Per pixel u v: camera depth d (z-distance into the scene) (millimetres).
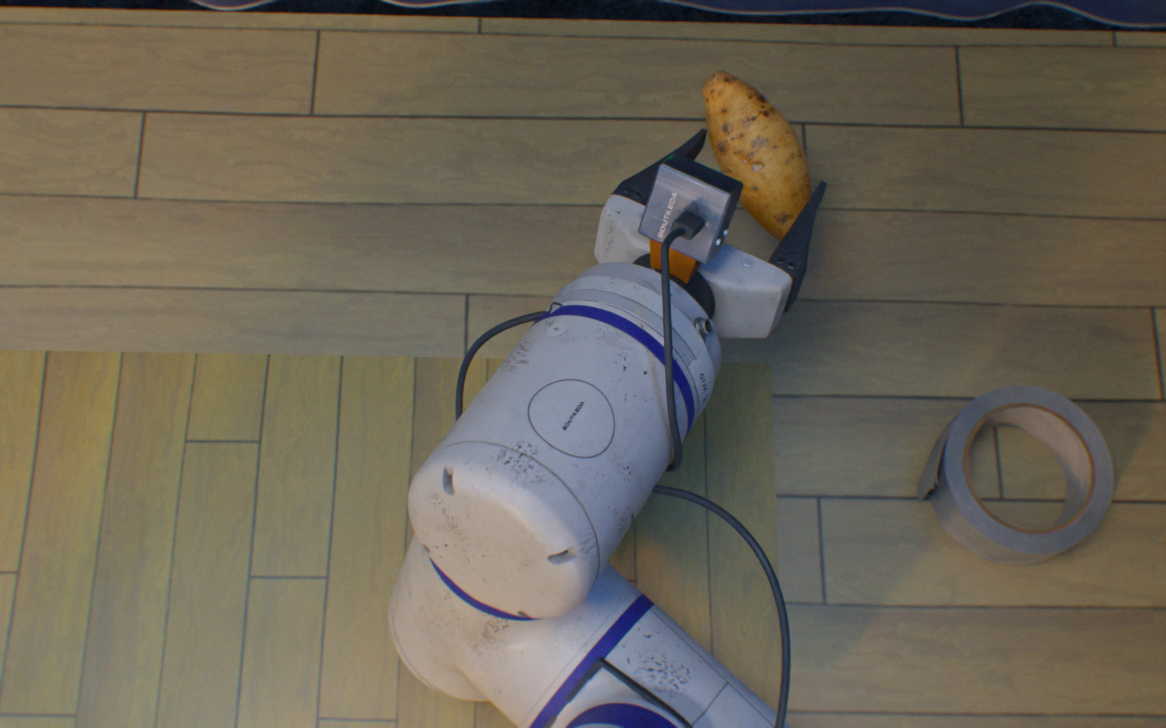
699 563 905
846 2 1035
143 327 951
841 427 939
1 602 885
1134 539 918
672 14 1663
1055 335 965
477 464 624
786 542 912
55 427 925
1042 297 975
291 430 928
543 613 658
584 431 644
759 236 985
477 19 1039
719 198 705
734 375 949
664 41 1036
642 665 716
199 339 949
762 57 1034
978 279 978
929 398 948
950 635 894
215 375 940
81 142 997
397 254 974
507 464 623
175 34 1028
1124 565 912
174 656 877
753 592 899
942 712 878
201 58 1022
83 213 978
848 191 999
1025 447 937
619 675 699
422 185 992
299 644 881
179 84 1015
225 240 974
